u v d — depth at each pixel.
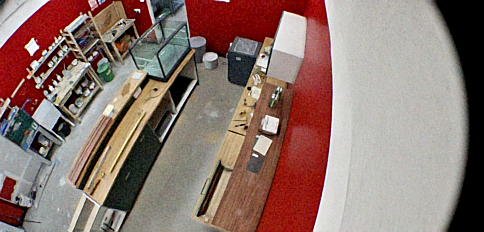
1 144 1.814
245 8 2.863
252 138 1.440
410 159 0.054
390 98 0.082
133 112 2.377
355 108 0.131
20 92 2.111
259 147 1.396
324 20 0.929
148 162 2.715
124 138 2.196
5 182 1.917
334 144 0.464
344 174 0.352
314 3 1.469
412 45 0.058
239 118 2.284
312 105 0.846
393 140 0.072
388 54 0.086
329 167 0.449
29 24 1.777
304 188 0.588
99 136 1.949
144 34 2.341
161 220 2.537
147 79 2.593
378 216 0.064
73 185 1.696
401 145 0.064
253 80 2.571
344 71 0.508
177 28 2.354
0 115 1.644
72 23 2.624
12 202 2.065
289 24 1.804
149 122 2.734
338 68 0.572
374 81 0.105
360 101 0.124
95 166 2.018
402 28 0.067
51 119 2.683
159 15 4.883
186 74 3.538
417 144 0.051
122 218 2.390
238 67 3.262
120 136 2.211
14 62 1.781
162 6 5.319
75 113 3.272
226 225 1.144
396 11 0.071
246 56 2.973
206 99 3.550
